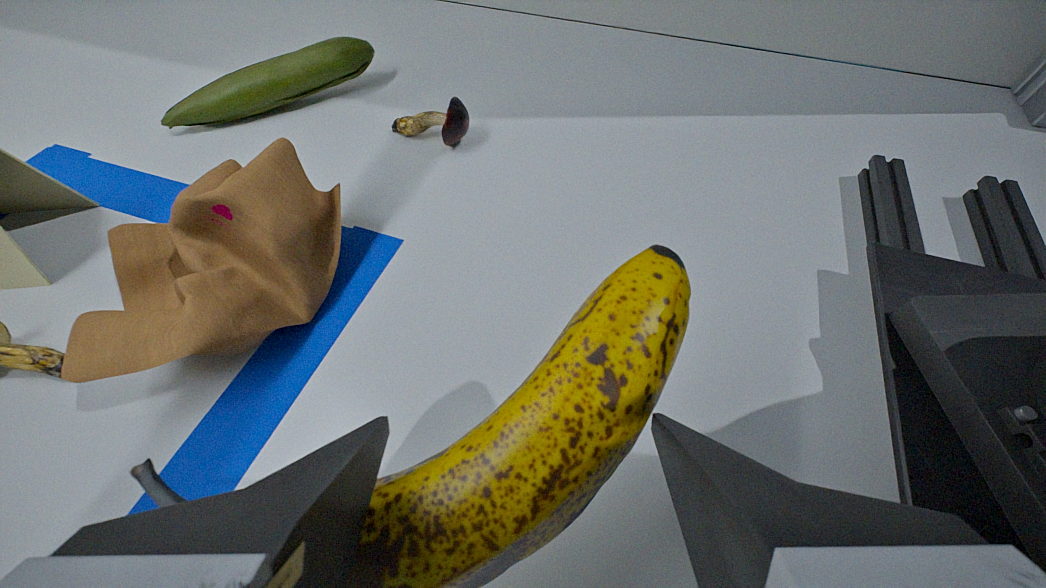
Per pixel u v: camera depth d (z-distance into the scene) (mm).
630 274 130
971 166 331
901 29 384
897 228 268
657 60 419
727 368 238
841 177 325
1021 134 353
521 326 253
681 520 108
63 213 305
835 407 225
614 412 116
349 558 100
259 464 210
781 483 88
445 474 116
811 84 395
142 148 346
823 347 245
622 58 422
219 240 246
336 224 270
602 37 445
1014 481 170
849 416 223
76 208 308
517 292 267
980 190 296
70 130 359
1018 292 234
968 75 393
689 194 315
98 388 232
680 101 381
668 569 186
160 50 432
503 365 239
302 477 93
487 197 314
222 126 362
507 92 389
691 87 393
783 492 85
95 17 472
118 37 447
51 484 205
